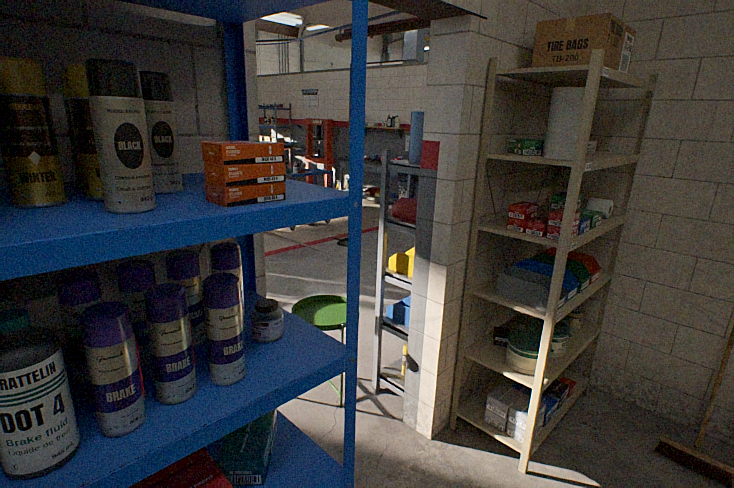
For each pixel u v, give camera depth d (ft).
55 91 2.602
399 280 7.710
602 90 7.961
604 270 8.077
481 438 7.529
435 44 5.887
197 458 2.720
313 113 31.520
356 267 2.719
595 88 5.057
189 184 2.728
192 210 2.017
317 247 18.090
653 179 7.651
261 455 3.083
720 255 7.174
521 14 6.321
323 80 30.049
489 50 5.930
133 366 2.055
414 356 7.340
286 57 37.650
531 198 8.158
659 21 7.166
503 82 6.404
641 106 7.573
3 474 1.844
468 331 7.528
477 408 7.719
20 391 1.698
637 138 7.368
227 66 3.272
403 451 7.166
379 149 27.464
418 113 6.890
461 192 6.271
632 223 8.023
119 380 2.001
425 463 6.936
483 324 7.917
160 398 2.313
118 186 1.858
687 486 6.677
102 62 1.713
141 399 2.139
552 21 5.941
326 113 30.484
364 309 12.412
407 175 26.203
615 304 8.509
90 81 1.743
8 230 1.589
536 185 8.185
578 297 6.766
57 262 1.542
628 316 8.379
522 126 7.188
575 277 6.903
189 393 2.358
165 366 2.240
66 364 2.646
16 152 1.856
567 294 6.349
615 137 7.955
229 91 3.329
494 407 7.172
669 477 6.836
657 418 8.215
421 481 6.589
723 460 6.770
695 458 7.251
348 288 2.711
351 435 3.111
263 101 35.917
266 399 2.431
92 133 2.059
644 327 8.212
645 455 7.277
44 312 2.830
